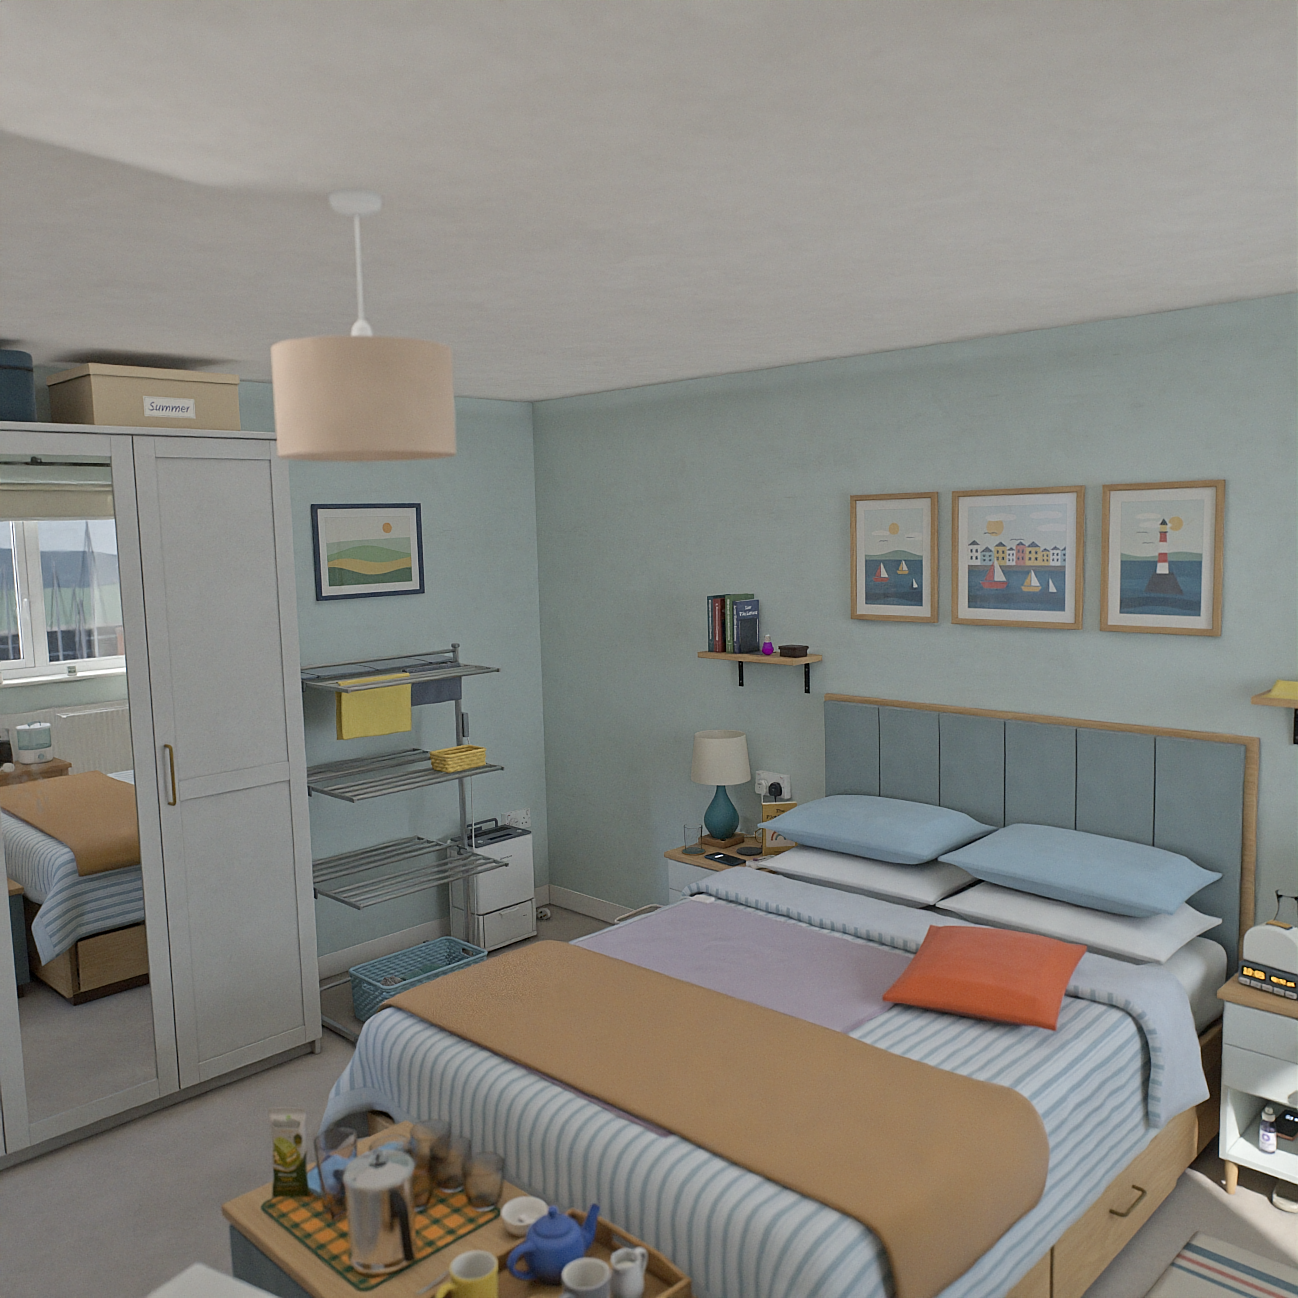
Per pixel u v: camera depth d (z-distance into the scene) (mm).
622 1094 2339
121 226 2082
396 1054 2692
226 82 1432
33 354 3496
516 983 2913
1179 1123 2983
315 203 1969
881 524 3978
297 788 3825
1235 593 3209
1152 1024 2672
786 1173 2054
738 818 4392
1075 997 2810
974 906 3321
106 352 3495
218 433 3553
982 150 1778
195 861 3594
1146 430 3337
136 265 2385
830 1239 1903
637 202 2016
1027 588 3624
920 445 3859
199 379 3627
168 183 1836
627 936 3273
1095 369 3424
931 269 2627
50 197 1894
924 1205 1980
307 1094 3673
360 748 4690
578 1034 2610
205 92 1462
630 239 2277
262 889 3763
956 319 3307
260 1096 3668
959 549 3777
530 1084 2445
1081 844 3259
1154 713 3398
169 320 3003
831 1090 2340
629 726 4982
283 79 1427
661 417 4677
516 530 5210
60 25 1260
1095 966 2902
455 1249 2147
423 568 4829
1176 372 3264
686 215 2110
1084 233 2325
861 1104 2280
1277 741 3170
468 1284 1898
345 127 1603
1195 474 3254
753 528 4396
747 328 3368
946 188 1979
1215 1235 2839
